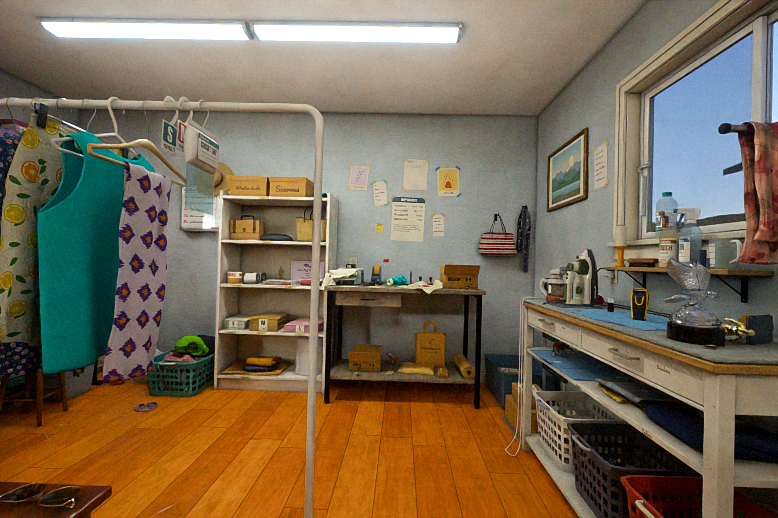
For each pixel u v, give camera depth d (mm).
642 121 1944
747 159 873
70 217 925
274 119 3330
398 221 3295
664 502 1236
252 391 2903
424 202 3292
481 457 2009
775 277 1166
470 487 1737
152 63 2557
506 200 3279
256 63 2520
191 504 1565
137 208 1038
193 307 3326
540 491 1721
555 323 1718
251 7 1956
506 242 3150
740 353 878
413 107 3168
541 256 3109
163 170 3346
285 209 3279
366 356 2834
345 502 1605
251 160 3330
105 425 2262
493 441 2194
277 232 3278
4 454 1910
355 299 2704
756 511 1107
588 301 1760
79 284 933
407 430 2306
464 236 3283
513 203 3277
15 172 896
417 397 2872
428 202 3293
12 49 2428
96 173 995
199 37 2157
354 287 2678
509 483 1777
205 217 3325
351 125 3315
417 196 3296
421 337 3076
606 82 2177
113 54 2456
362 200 3305
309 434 1065
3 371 936
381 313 3290
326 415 2495
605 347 1298
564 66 2451
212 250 3328
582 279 1789
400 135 3305
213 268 3326
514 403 2373
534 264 3267
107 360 966
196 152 1032
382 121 3310
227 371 2959
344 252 3303
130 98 3143
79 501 697
